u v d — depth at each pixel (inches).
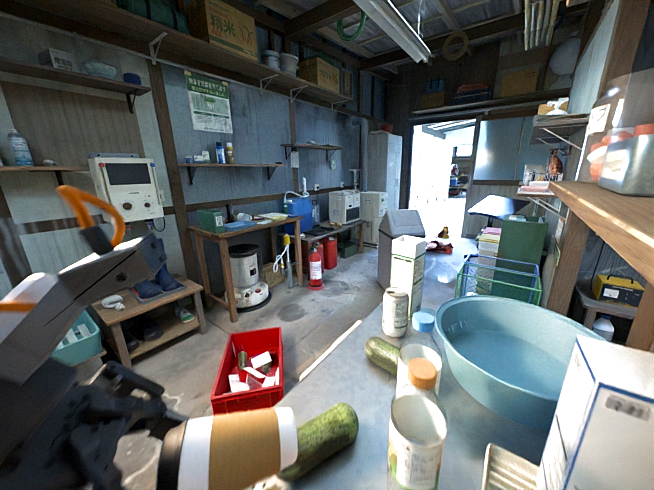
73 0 51.44
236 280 89.16
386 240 96.67
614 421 8.75
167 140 76.26
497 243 89.38
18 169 50.72
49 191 58.68
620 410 8.59
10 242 55.11
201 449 7.85
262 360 62.09
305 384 20.22
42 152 56.89
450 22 110.61
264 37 102.34
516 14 106.35
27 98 54.12
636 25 41.08
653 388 8.30
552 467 11.43
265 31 101.94
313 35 123.07
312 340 73.53
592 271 64.72
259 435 8.58
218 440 8.13
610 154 12.81
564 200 12.74
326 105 132.21
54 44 56.08
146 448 45.51
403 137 187.42
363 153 152.47
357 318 83.99
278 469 8.60
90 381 8.73
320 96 122.40
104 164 58.79
